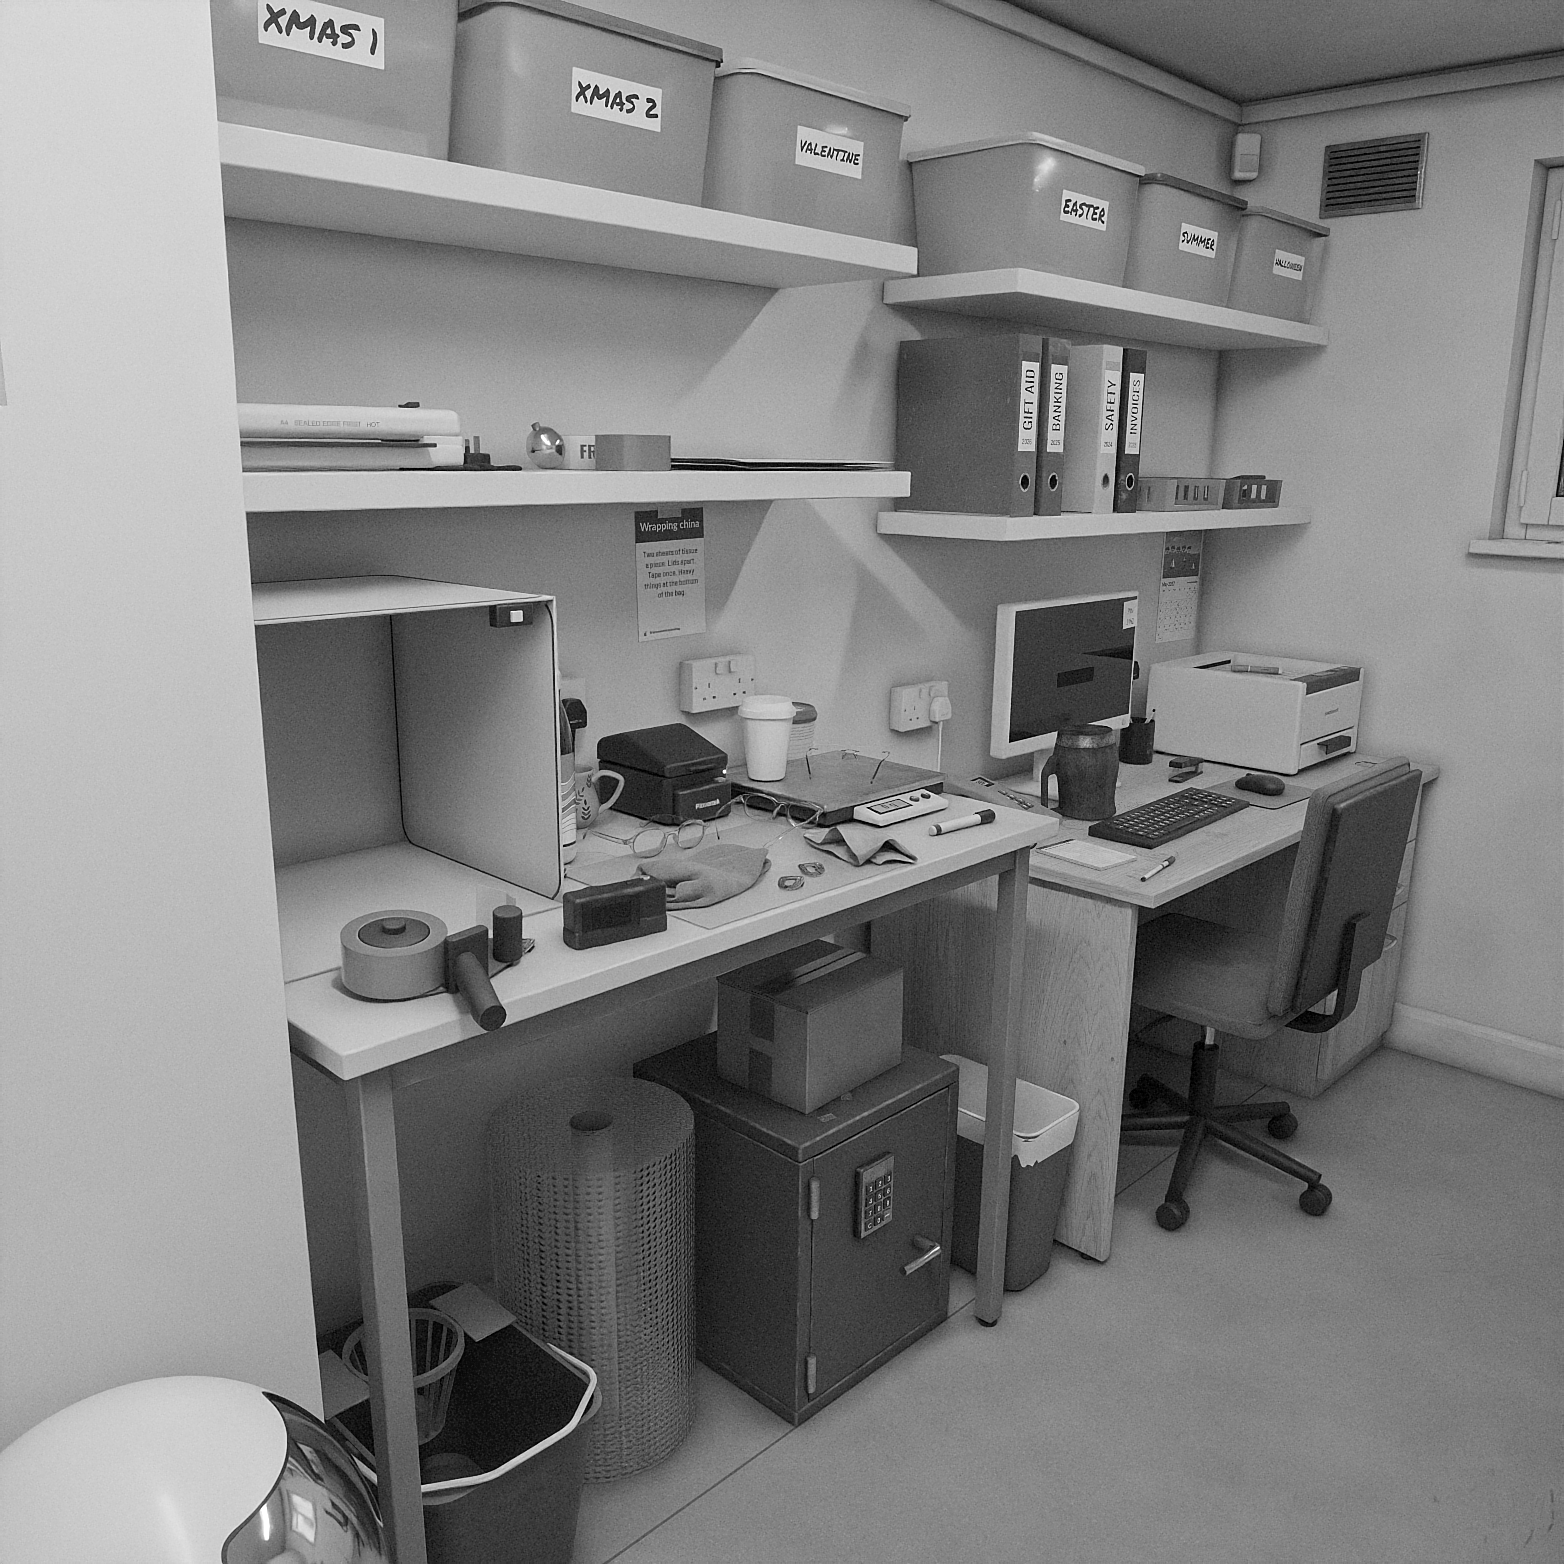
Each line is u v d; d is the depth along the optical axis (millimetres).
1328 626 3310
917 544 2641
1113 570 3192
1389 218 3049
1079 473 2566
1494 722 3072
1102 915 2304
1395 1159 2812
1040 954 2410
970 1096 2517
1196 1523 1833
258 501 1379
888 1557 1773
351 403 1746
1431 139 2958
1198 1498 1879
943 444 2444
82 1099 1106
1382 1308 2310
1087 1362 2169
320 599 1488
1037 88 2664
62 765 1050
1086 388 2525
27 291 973
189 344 1063
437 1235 2086
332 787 1790
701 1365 2153
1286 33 2696
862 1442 1986
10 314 967
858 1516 1844
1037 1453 1966
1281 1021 2445
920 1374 2137
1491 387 2959
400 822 1875
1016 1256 2324
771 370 2276
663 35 1643
